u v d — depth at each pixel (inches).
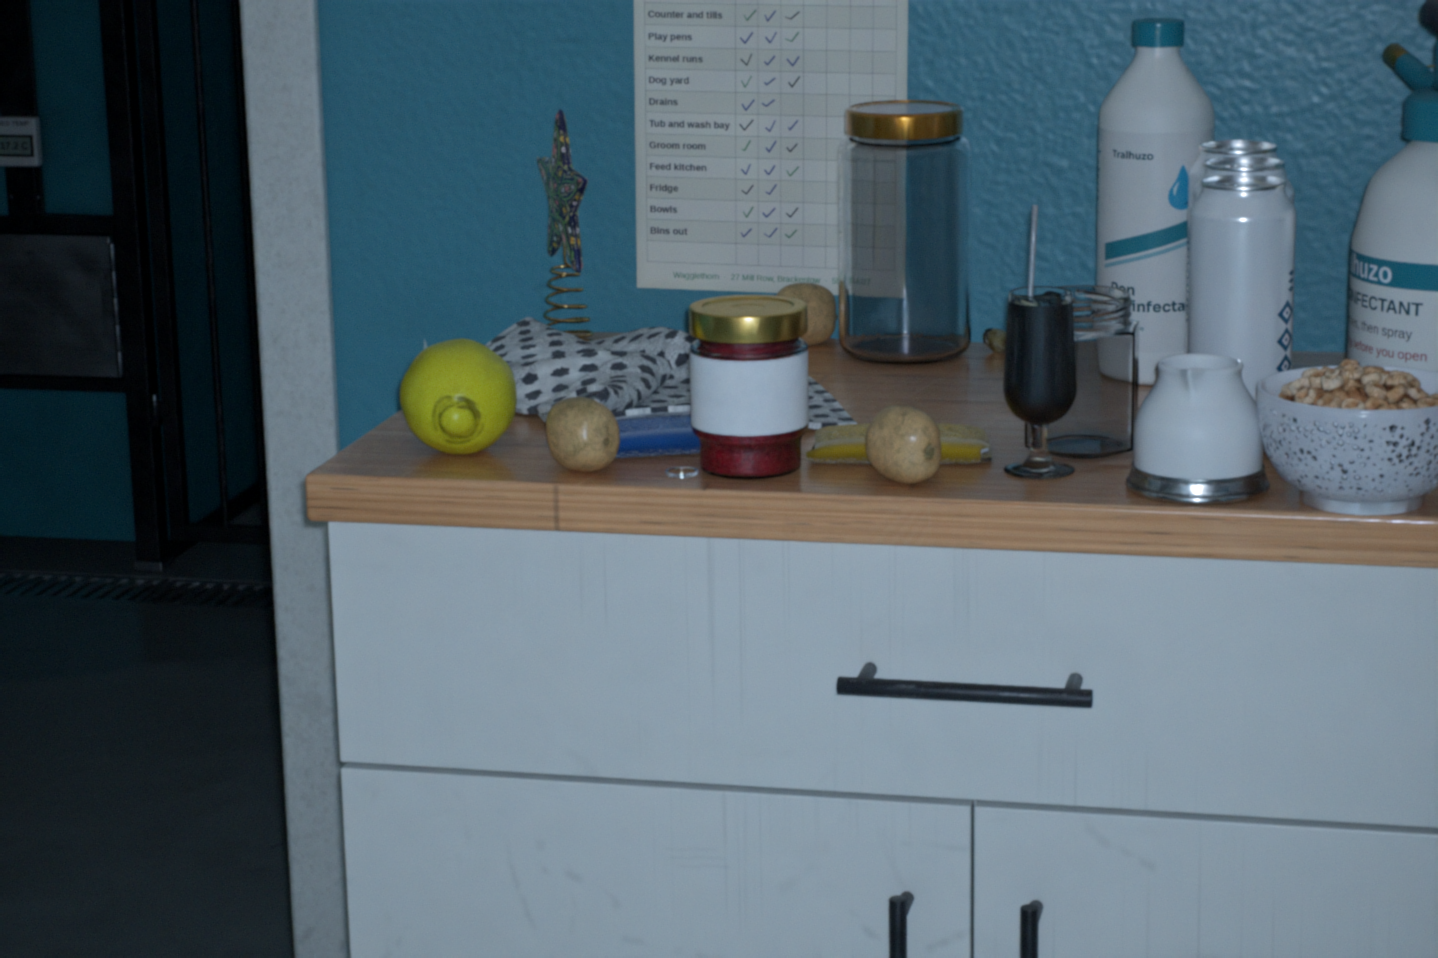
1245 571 70.74
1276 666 71.14
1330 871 72.10
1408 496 68.49
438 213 92.20
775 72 88.75
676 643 74.37
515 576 74.88
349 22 91.32
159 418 182.33
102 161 179.37
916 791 73.93
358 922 78.26
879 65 88.02
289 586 95.77
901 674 73.27
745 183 89.78
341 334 93.89
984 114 87.74
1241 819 72.53
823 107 88.69
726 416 72.58
